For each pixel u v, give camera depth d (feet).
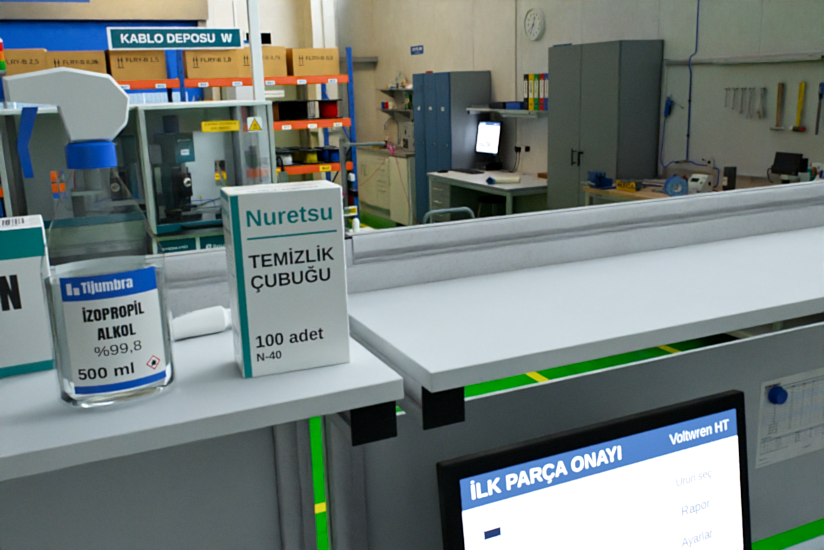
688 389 3.848
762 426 4.124
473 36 28.078
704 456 3.064
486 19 27.129
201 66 20.156
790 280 2.894
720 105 18.002
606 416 3.661
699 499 3.065
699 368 3.851
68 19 30.446
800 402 4.213
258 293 2.051
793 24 16.172
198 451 2.873
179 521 2.894
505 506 2.706
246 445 2.946
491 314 2.594
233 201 1.981
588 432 2.835
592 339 2.311
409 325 2.504
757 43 17.038
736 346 3.929
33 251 2.123
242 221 1.999
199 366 2.194
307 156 21.836
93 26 31.302
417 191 30.050
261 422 1.916
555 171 22.066
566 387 3.529
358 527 3.165
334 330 2.146
